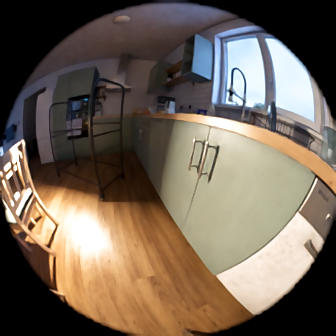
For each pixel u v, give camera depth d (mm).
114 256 560
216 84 944
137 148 2023
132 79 2086
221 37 489
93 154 810
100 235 687
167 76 1632
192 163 583
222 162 403
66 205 820
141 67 1969
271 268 141
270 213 221
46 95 733
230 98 540
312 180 93
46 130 1154
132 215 974
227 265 351
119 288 333
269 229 213
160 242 759
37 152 2023
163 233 844
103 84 1815
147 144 1345
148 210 1068
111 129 2062
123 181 1459
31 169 1073
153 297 323
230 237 366
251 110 638
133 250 651
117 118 2010
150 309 224
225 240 390
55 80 859
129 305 222
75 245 498
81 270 333
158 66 1444
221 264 389
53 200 784
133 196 1223
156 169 1123
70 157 1865
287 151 161
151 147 1204
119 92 2139
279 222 184
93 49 753
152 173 1269
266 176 242
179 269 551
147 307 237
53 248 333
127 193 1252
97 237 660
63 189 1015
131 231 810
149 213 1034
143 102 2566
